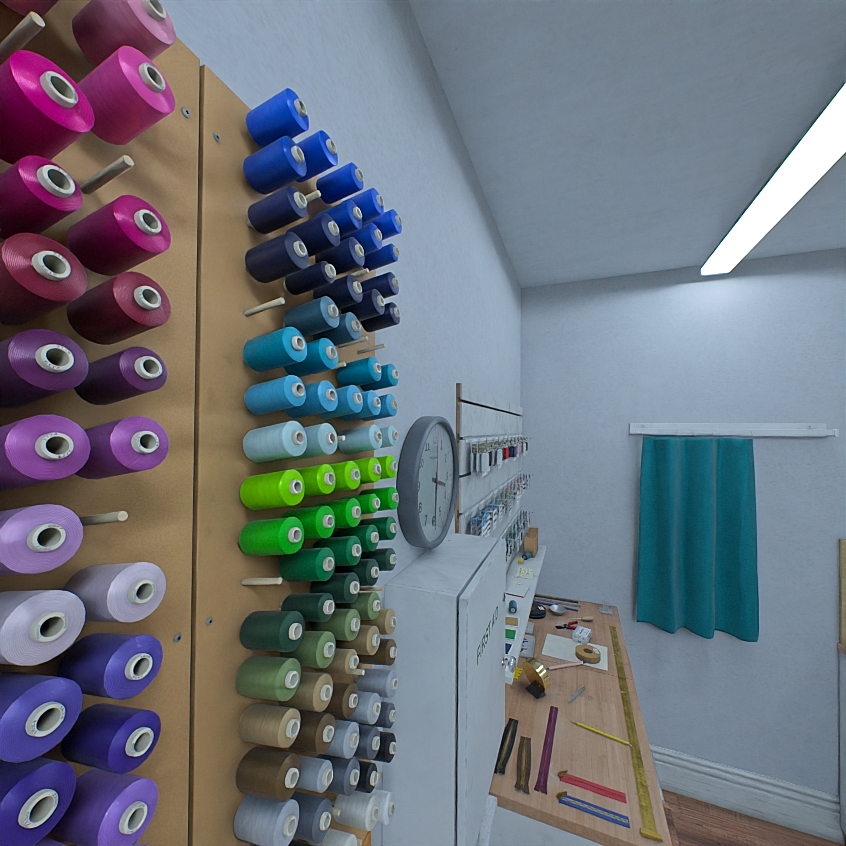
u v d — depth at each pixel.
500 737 0.880
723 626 1.857
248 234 0.365
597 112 1.015
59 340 0.187
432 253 0.882
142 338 0.276
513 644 1.166
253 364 0.346
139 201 0.221
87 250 0.223
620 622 1.882
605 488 2.099
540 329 2.238
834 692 1.737
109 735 0.213
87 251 0.223
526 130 1.078
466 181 1.152
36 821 0.177
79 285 0.193
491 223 1.492
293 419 0.424
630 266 1.968
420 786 0.633
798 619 1.788
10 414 0.212
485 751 0.732
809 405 1.784
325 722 0.384
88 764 0.216
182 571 0.305
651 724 2.002
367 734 0.472
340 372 0.482
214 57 0.351
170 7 0.312
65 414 0.235
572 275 2.089
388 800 0.522
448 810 0.614
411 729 0.640
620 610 2.063
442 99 0.944
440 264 0.934
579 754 1.114
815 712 1.760
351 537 0.431
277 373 0.401
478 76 0.914
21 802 0.176
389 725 0.514
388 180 0.675
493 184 1.317
